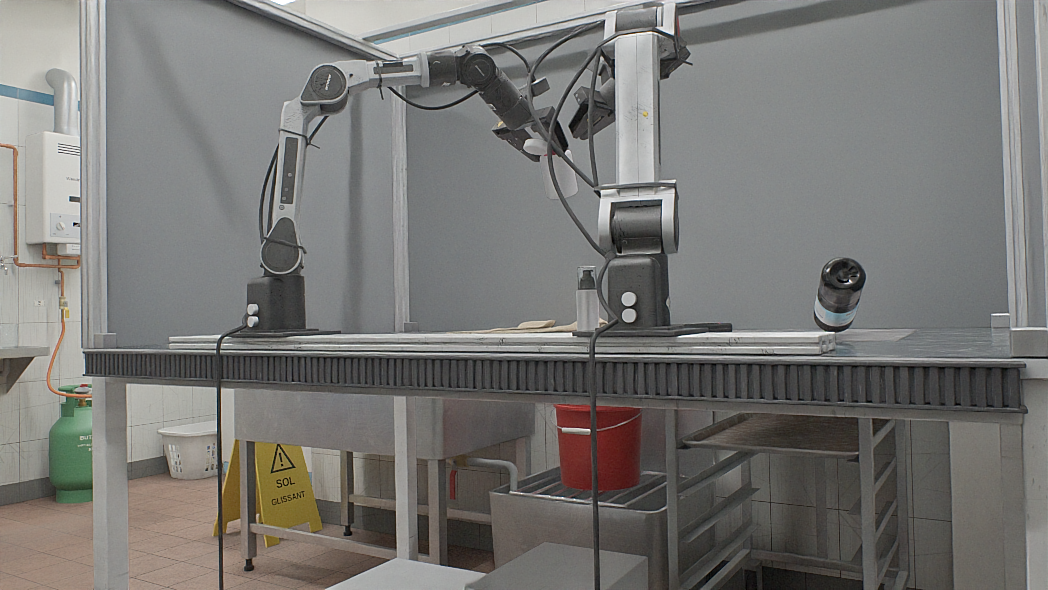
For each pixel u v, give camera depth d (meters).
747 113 1.770
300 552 3.026
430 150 2.209
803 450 1.760
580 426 2.345
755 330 1.647
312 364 1.120
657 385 0.863
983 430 1.997
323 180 1.999
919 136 1.596
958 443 2.022
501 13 2.990
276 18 1.864
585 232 0.975
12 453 3.929
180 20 1.647
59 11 4.195
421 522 3.167
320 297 1.977
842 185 1.668
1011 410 0.695
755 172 1.759
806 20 1.708
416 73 1.314
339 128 2.056
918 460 2.228
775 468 2.437
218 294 1.710
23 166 4.017
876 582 1.673
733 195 1.783
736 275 1.778
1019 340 0.720
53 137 3.964
